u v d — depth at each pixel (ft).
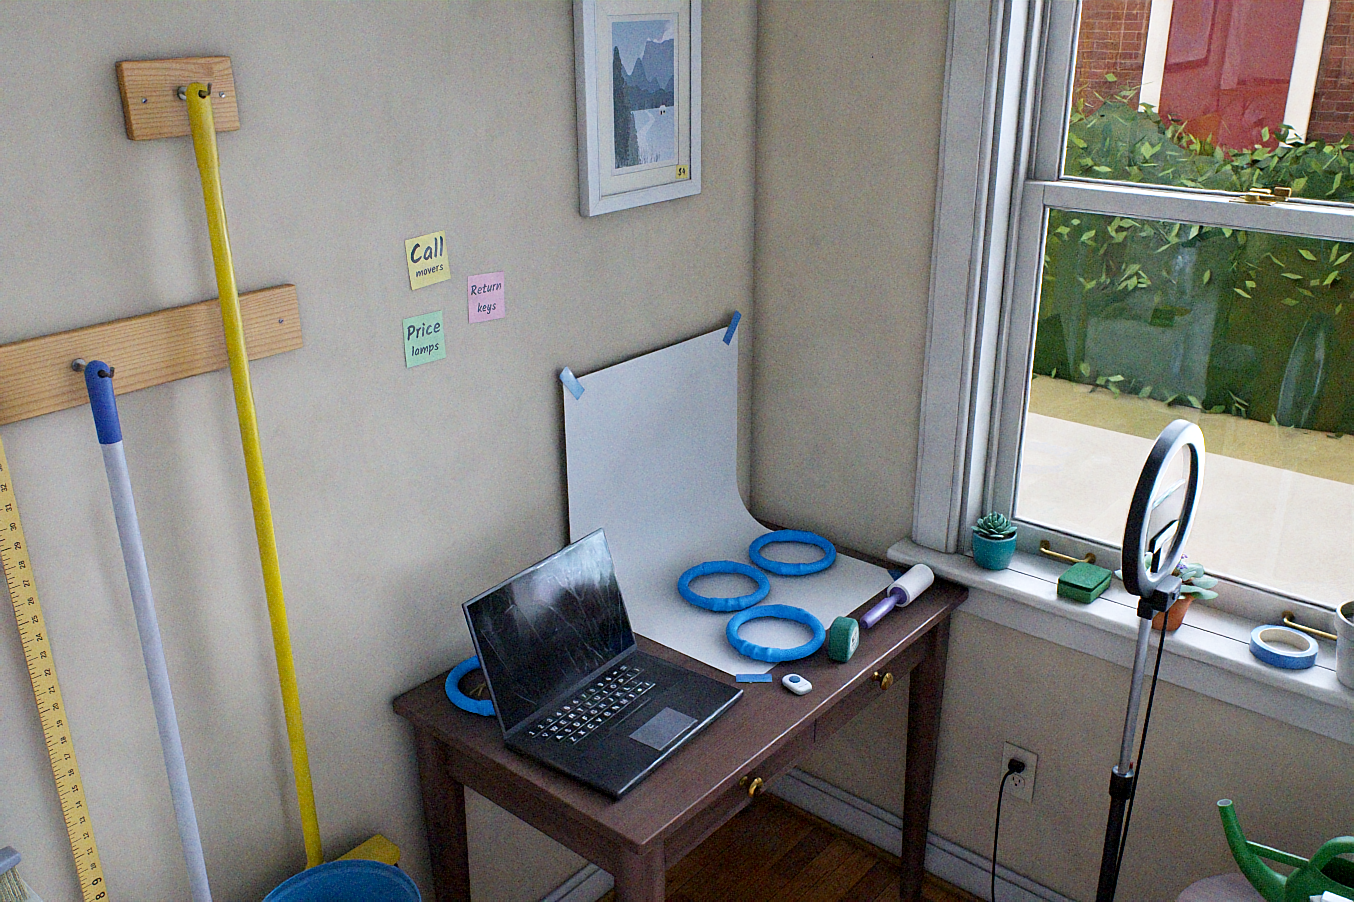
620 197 6.784
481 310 6.278
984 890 8.222
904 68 6.920
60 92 4.448
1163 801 7.183
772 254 7.918
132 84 4.584
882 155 7.175
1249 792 6.808
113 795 5.291
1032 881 7.976
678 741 5.926
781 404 8.233
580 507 7.166
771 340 8.130
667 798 5.594
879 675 6.987
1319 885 5.323
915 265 7.242
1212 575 6.901
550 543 7.128
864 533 8.083
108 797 5.274
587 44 6.312
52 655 4.927
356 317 5.692
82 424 4.800
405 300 5.890
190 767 5.563
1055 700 7.475
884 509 7.916
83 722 5.101
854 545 8.169
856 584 7.545
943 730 8.123
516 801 6.099
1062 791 7.635
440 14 5.659
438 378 6.168
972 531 7.451
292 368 5.487
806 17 7.244
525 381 6.655
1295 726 6.524
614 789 5.578
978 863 8.210
